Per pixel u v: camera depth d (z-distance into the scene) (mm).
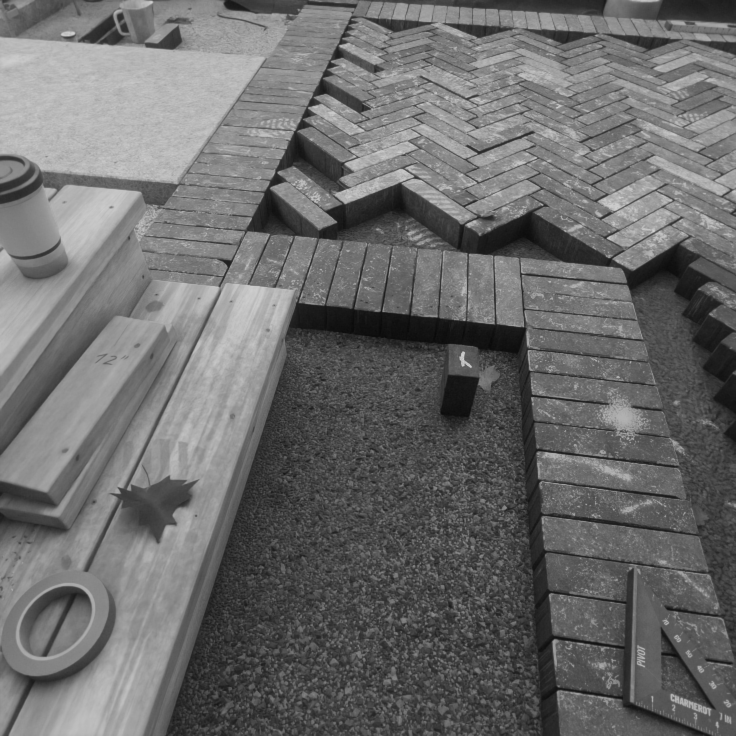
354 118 1748
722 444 1035
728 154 1641
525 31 2345
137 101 1797
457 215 1391
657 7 2562
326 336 1197
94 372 785
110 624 621
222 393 861
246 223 1348
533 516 895
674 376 1148
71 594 656
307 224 1374
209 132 1662
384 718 729
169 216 1361
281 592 833
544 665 746
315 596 831
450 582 851
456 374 977
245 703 737
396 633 800
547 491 870
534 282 1222
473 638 797
